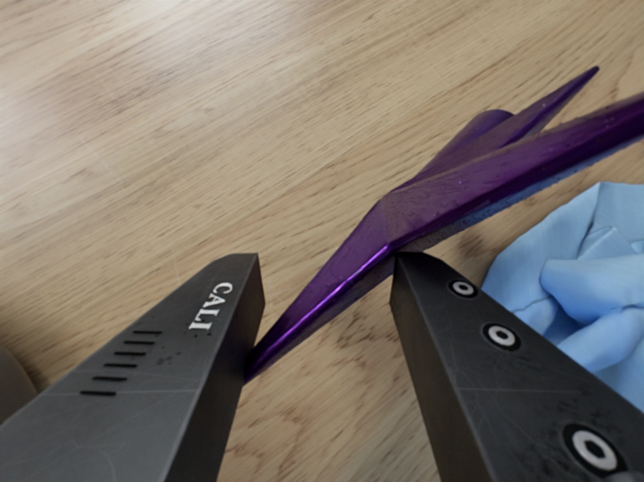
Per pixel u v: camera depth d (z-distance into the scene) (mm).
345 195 212
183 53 219
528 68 245
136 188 199
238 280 85
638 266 167
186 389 55
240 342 79
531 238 207
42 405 52
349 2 239
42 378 176
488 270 210
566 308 187
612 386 200
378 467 184
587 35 256
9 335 178
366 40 235
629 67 254
